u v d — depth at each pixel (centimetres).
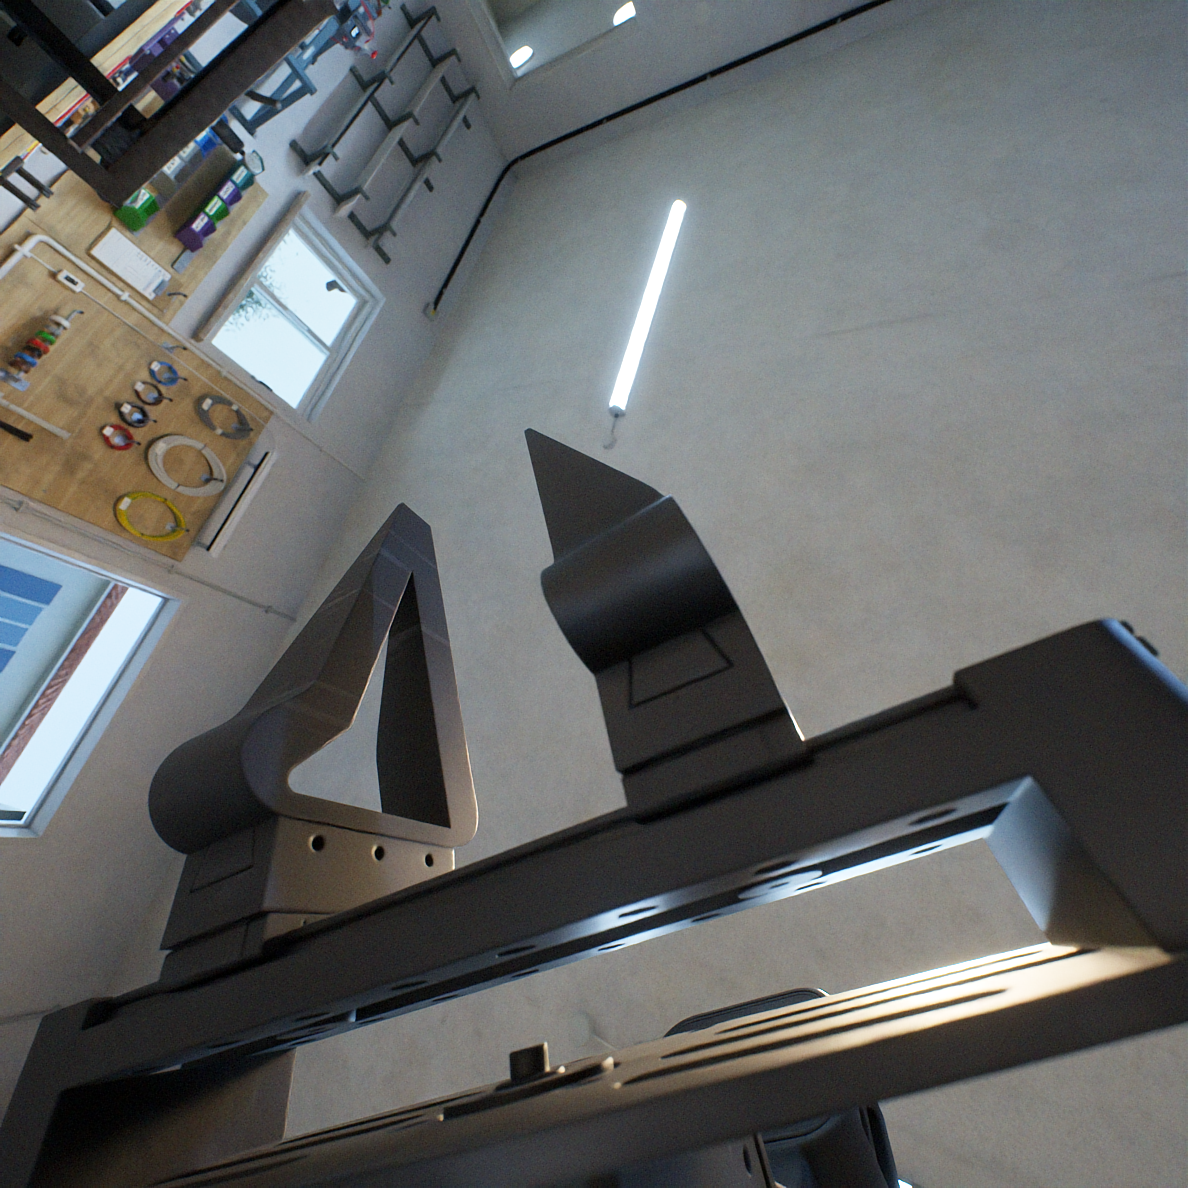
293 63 208.0
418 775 10.8
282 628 270.4
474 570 234.0
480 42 341.3
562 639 196.8
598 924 5.4
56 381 192.0
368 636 10.1
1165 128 185.9
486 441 274.3
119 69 160.8
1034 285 179.8
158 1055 6.3
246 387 246.4
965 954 113.9
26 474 186.5
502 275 352.0
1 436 180.9
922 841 6.1
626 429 233.5
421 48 328.7
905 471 169.3
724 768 5.1
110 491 206.8
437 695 11.3
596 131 371.4
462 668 211.2
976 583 145.8
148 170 114.7
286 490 268.8
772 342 219.7
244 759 7.2
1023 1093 101.9
